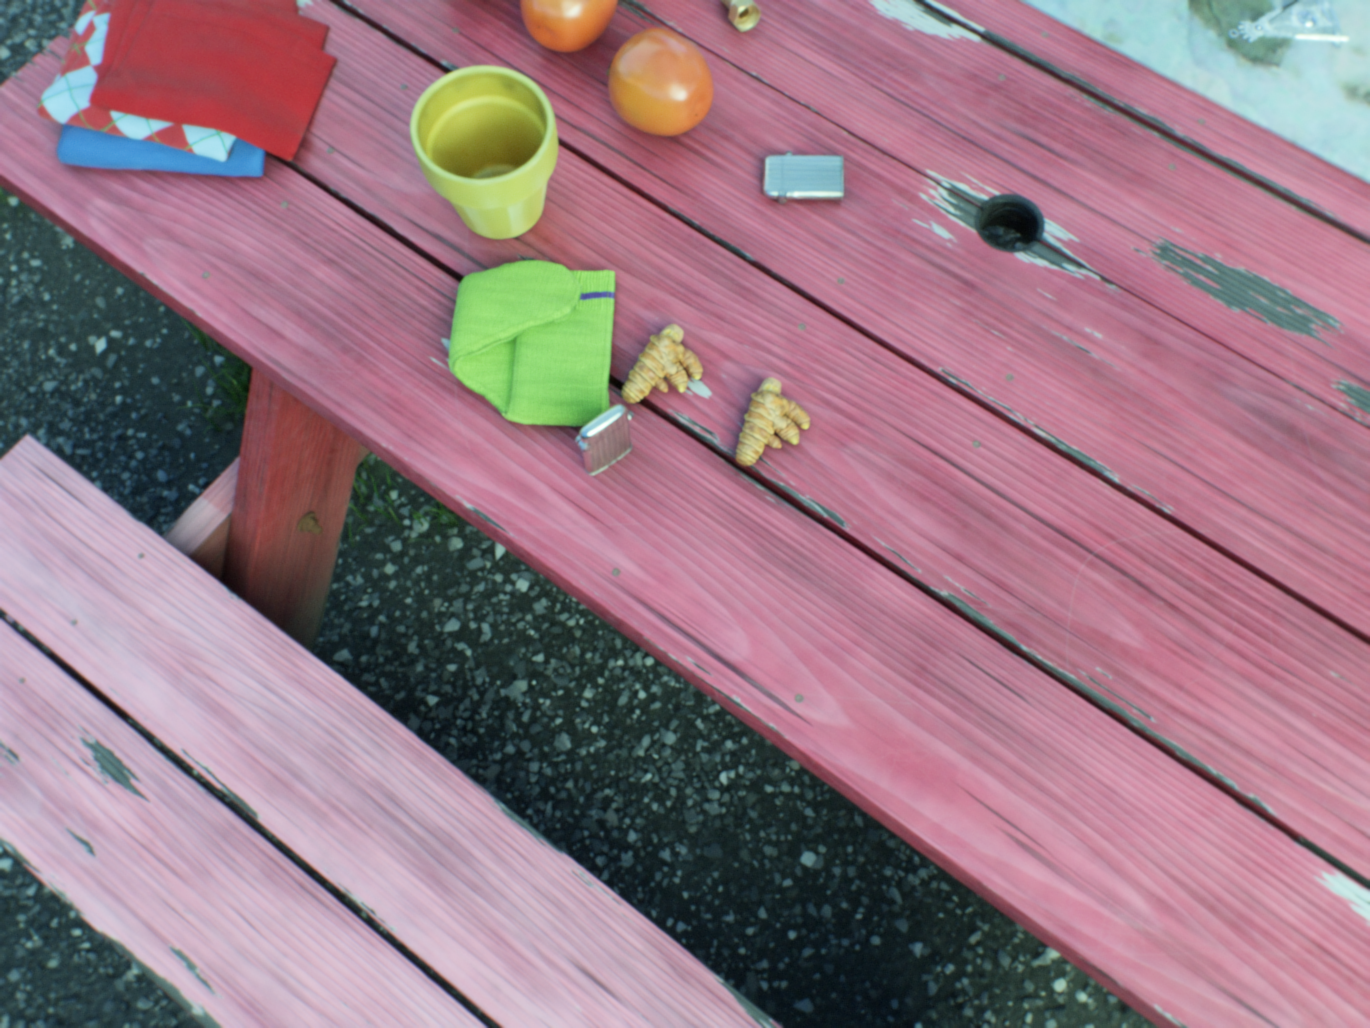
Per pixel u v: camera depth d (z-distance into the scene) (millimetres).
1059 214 1006
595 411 923
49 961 1468
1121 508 909
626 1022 1090
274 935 1121
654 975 1104
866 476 921
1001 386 948
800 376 953
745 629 877
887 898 1487
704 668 867
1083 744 845
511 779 1544
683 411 943
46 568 1255
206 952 1116
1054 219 1004
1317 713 851
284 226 1009
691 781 1541
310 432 1281
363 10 1093
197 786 1172
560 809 1530
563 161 1031
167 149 1016
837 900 1481
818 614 881
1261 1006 783
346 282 989
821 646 872
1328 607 880
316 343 968
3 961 1472
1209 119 1040
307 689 1205
